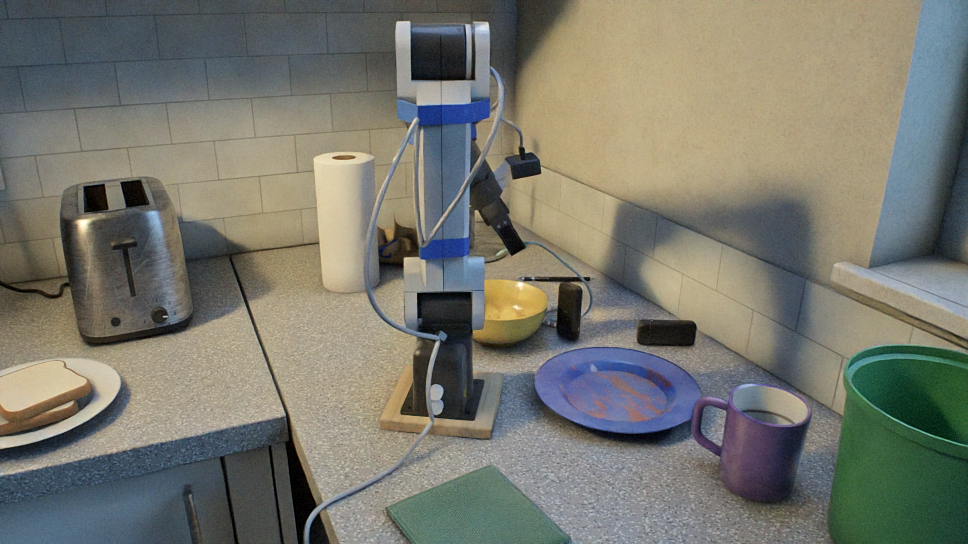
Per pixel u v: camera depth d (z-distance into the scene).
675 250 1.097
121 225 0.961
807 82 0.833
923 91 0.735
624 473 0.746
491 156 1.542
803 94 0.841
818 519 0.677
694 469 0.753
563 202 1.385
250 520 0.919
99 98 1.178
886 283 0.752
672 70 1.049
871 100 0.759
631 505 0.698
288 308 1.133
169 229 1.002
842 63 0.785
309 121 1.347
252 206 1.355
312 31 1.293
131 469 0.782
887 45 0.731
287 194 1.376
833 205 0.826
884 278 0.765
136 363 0.954
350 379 0.925
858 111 0.776
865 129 0.772
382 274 1.277
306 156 1.367
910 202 0.790
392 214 1.487
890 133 0.745
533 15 1.394
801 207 0.870
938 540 0.549
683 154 1.056
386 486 0.722
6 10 1.076
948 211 0.824
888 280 0.760
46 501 0.792
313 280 1.247
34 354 0.972
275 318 1.097
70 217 0.951
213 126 1.274
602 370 0.944
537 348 1.014
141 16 1.164
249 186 1.339
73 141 1.182
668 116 1.074
